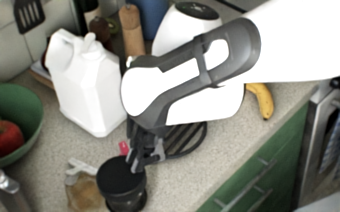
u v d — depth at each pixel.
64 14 1.357
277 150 1.350
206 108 0.709
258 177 1.213
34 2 1.203
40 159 1.147
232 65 0.557
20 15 1.242
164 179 1.092
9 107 1.213
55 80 1.136
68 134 1.193
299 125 1.386
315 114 1.408
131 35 1.263
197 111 0.704
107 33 1.216
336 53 0.504
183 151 1.117
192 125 1.174
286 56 0.536
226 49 0.562
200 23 0.733
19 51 1.304
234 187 1.244
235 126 1.181
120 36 1.427
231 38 0.554
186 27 0.738
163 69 0.638
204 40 0.584
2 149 1.094
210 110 0.716
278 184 1.502
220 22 0.756
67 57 1.096
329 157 1.527
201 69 0.582
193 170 1.103
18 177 1.117
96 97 1.086
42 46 1.353
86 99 1.090
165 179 1.091
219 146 1.144
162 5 1.344
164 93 0.639
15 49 1.292
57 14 1.339
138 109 0.677
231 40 0.554
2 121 1.119
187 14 0.735
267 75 0.560
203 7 0.767
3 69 1.294
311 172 1.619
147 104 0.666
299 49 0.525
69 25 1.388
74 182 1.098
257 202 1.310
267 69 0.551
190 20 0.733
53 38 1.106
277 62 0.543
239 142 1.148
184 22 0.736
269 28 0.540
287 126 1.318
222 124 1.187
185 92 0.617
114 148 1.157
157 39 0.782
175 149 1.145
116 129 1.195
